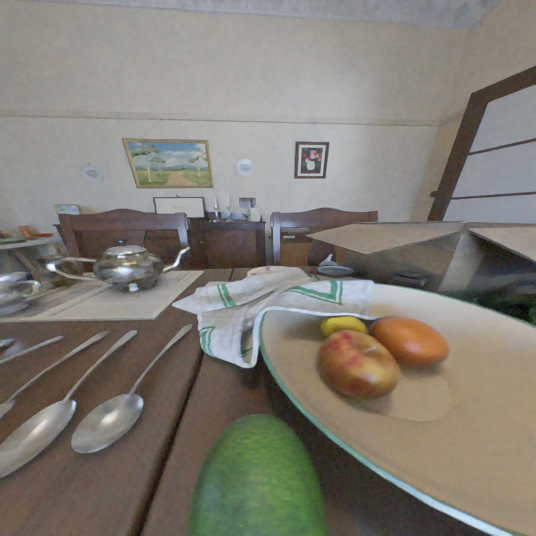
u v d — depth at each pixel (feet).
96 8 4.566
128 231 2.087
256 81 5.363
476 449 0.412
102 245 5.488
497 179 4.316
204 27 4.834
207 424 0.526
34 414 0.557
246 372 0.699
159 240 5.525
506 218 4.302
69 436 0.500
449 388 0.600
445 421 0.499
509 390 0.532
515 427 0.447
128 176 6.145
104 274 1.257
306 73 5.369
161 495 0.393
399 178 6.801
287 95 5.550
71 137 5.600
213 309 1.107
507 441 0.421
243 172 6.325
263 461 0.307
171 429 0.520
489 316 0.693
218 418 0.541
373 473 0.422
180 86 5.290
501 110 4.084
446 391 0.591
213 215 6.746
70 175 6.014
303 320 0.860
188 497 0.389
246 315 0.900
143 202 6.516
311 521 0.264
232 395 0.610
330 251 2.404
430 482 0.305
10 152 5.647
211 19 4.783
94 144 5.714
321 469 0.430
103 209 6.518
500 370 0.586
